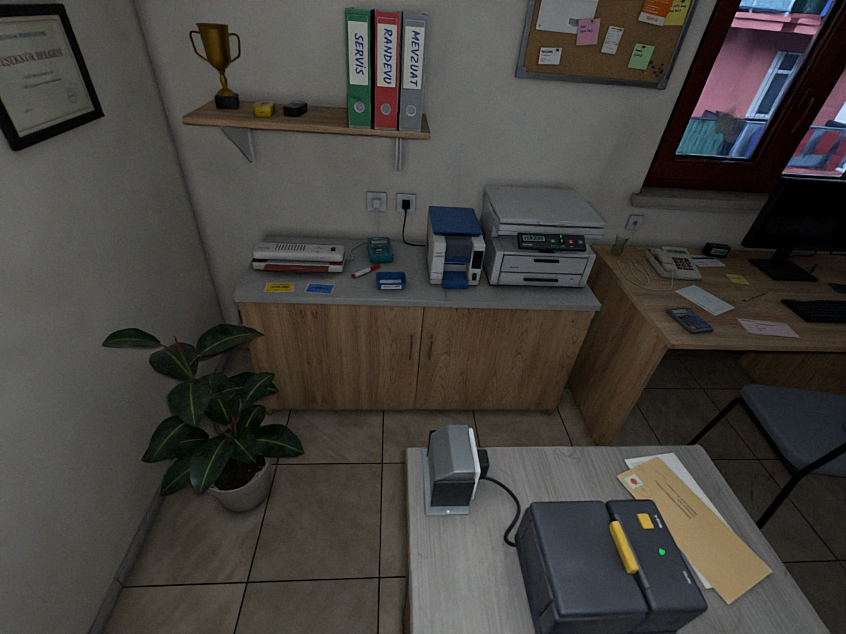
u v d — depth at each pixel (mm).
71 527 1133
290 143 1651
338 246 1676
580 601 486
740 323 1555
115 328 1297
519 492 717
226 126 1405
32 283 990
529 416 2066
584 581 504
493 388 1900
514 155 1734
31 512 1002
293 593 1383
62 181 1073
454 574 606
